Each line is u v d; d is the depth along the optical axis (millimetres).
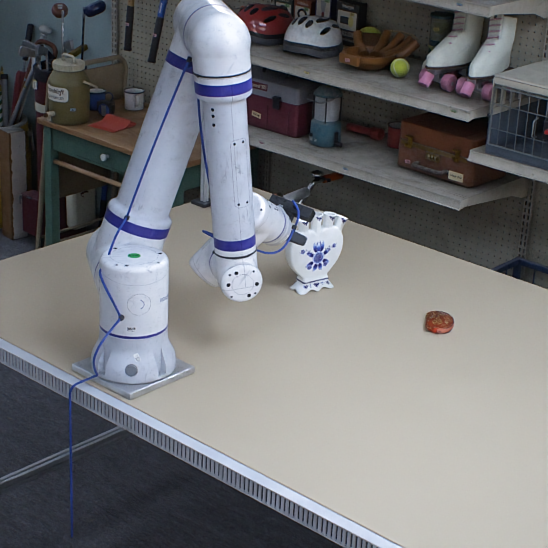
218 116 3026
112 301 3087
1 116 6615
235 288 3189
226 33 2938
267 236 3346
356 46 4813
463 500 2779
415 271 3891
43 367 3248
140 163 3180
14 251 6277
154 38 5601
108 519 4282
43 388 5063
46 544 4142
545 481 2862
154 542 4177
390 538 2641
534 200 4756
